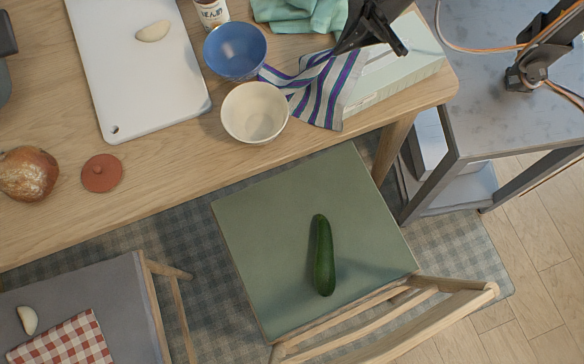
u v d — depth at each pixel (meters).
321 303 0.916
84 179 0.697
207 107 0.728
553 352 1.321
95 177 0.695
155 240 1.402
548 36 0.645
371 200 0.977
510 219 1.432
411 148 1.313
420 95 0.751
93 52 0.755
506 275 1.379
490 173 1.312
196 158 0.718
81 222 0.687
